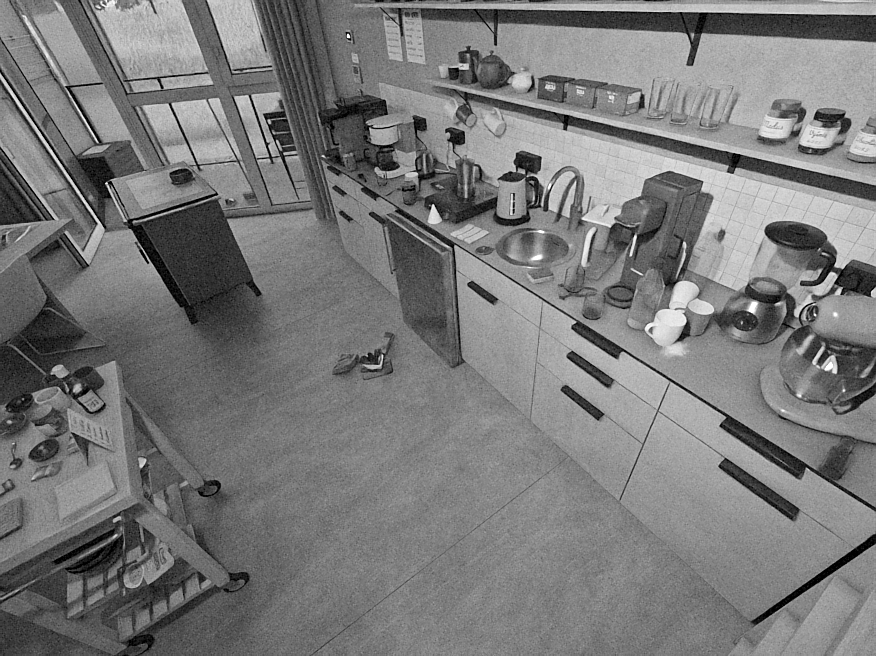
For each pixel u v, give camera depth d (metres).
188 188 2.962
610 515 1.874
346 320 3.075
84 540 1.214
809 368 1.056
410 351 2.775
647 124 1.427
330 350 2.841
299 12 3.278
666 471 1.488
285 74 3.556
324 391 2.563
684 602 1.606
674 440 1.392
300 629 1.632
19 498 1.145
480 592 1.683
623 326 1.482
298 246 3.986
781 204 1.349
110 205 5.127
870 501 0.970
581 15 1.631
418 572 1.755
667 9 1.194
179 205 2.755
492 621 1.606
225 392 2.618
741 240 1.493
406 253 2.384
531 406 2.098
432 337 2.609
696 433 1.303
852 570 1.013
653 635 1.536
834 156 1.113
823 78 1.150
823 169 1.077
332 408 2.457
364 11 2.856
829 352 1.098
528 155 2.117
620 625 1.567
